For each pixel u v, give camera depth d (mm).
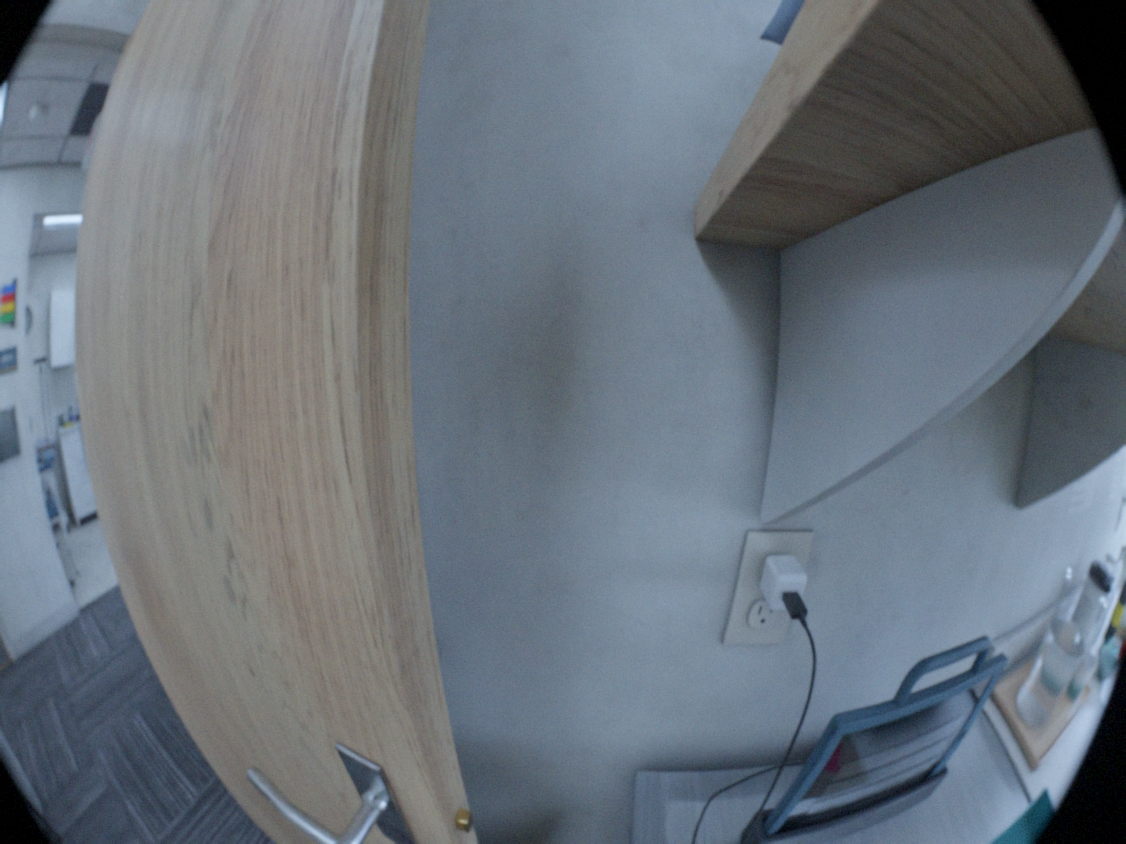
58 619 742
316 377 143
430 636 198
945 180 68
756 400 279
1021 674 169
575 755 393
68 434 1610
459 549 362
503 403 324
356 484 147
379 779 196
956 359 79
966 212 61
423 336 328
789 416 244
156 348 187
